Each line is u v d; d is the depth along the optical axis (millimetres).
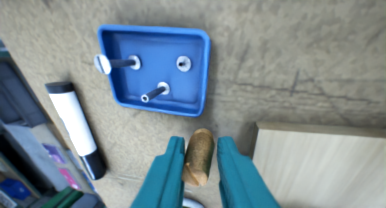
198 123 108
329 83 76
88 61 103
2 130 1877
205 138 92
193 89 92
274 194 109
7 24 103
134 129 126
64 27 94
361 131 79
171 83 93
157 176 53
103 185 193
